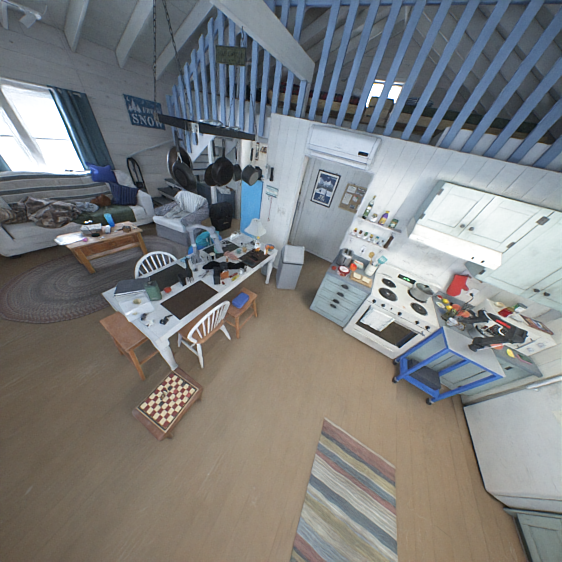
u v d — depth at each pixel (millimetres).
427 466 1644
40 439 1333
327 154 1998
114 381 1685
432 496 1498
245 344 2219
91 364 1754
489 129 2288
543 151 1610
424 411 2012
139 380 1728
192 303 1676
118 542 1085
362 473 1521
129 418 1511
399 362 2444
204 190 4555
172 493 1260
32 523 1079
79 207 3001
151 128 3933
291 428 1668
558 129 2651
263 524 1233
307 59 2036
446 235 1698
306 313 2809
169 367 1864
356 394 2013
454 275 2020
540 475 1324
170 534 1138
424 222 1738
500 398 1792
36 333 1870
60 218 2695
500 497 1508
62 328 1957
